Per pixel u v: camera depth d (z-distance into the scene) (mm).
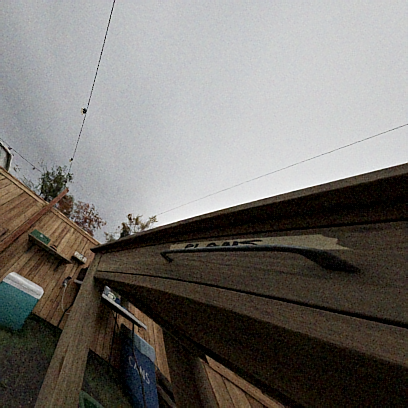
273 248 162
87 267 1969
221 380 2006
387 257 156
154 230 318
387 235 164
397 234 162
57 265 1897
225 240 221
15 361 858
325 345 146
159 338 2387
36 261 1766
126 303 1928
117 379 1682
